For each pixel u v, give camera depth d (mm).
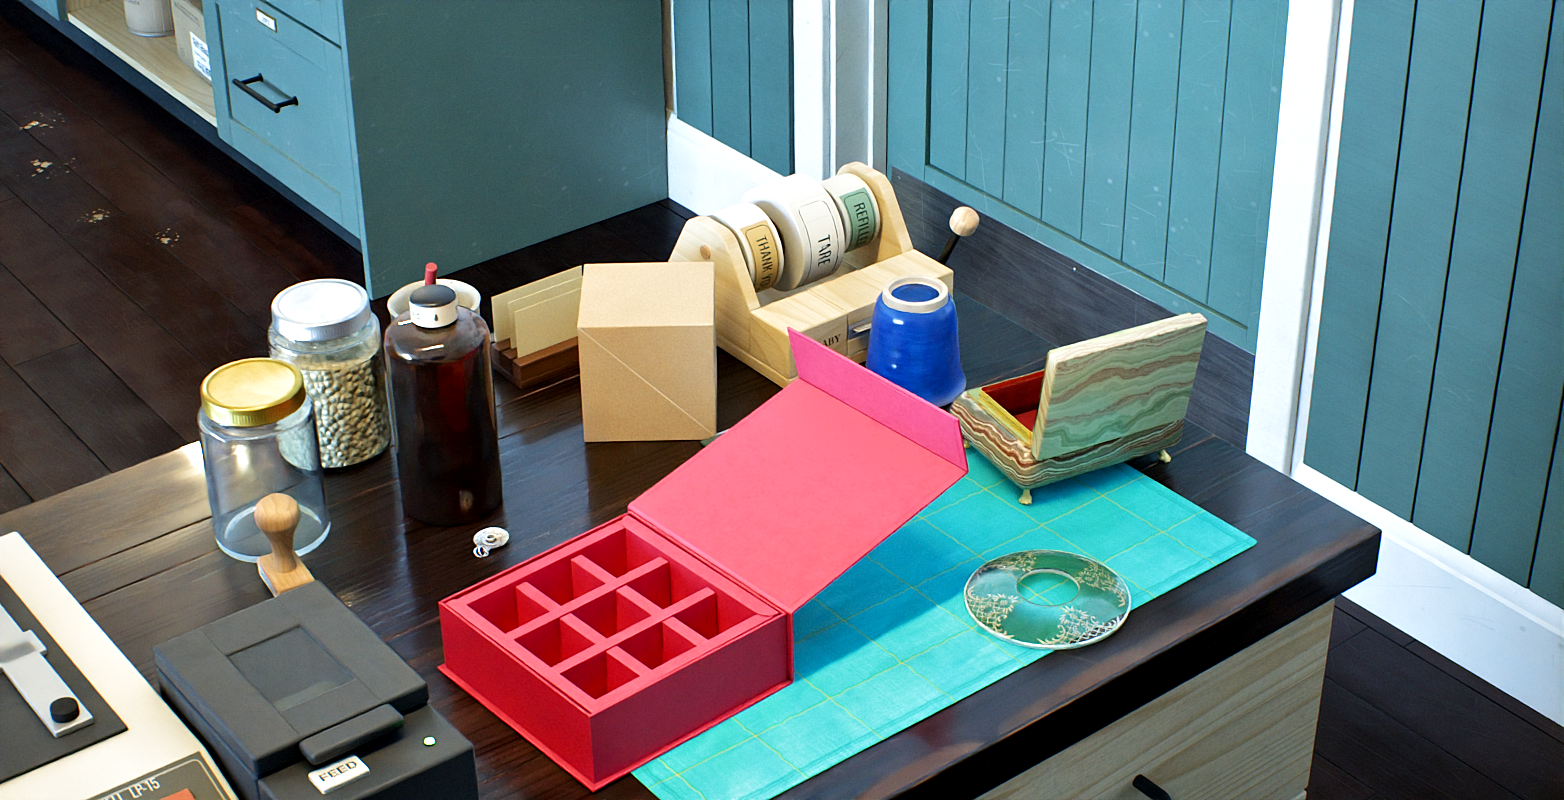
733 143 4054
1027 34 3546
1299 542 1702
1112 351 1675
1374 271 2986
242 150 4185
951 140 3775
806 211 1923
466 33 3843
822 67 3771
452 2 3801
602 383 1798
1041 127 3592
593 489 1768
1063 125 3551
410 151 3869
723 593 1562
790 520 1601
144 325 3879
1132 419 1733
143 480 1781
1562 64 2644
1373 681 3049
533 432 1837
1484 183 2795
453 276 4013
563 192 4104
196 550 1701
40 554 1697
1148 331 1689
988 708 1544
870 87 3828
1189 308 3450
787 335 1860
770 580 1561
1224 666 1705
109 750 1354
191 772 1344
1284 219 3072
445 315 1663
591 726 1453
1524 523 2917
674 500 1638
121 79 4761
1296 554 1689
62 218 4221
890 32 3792
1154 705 1668
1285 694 1778
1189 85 3310
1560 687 2944
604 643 1519
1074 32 3463
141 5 4606
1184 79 3314
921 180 3856
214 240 4138
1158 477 1777
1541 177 2722
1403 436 3038
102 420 3623
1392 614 3148
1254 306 3340
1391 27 2830
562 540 1711
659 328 1775
